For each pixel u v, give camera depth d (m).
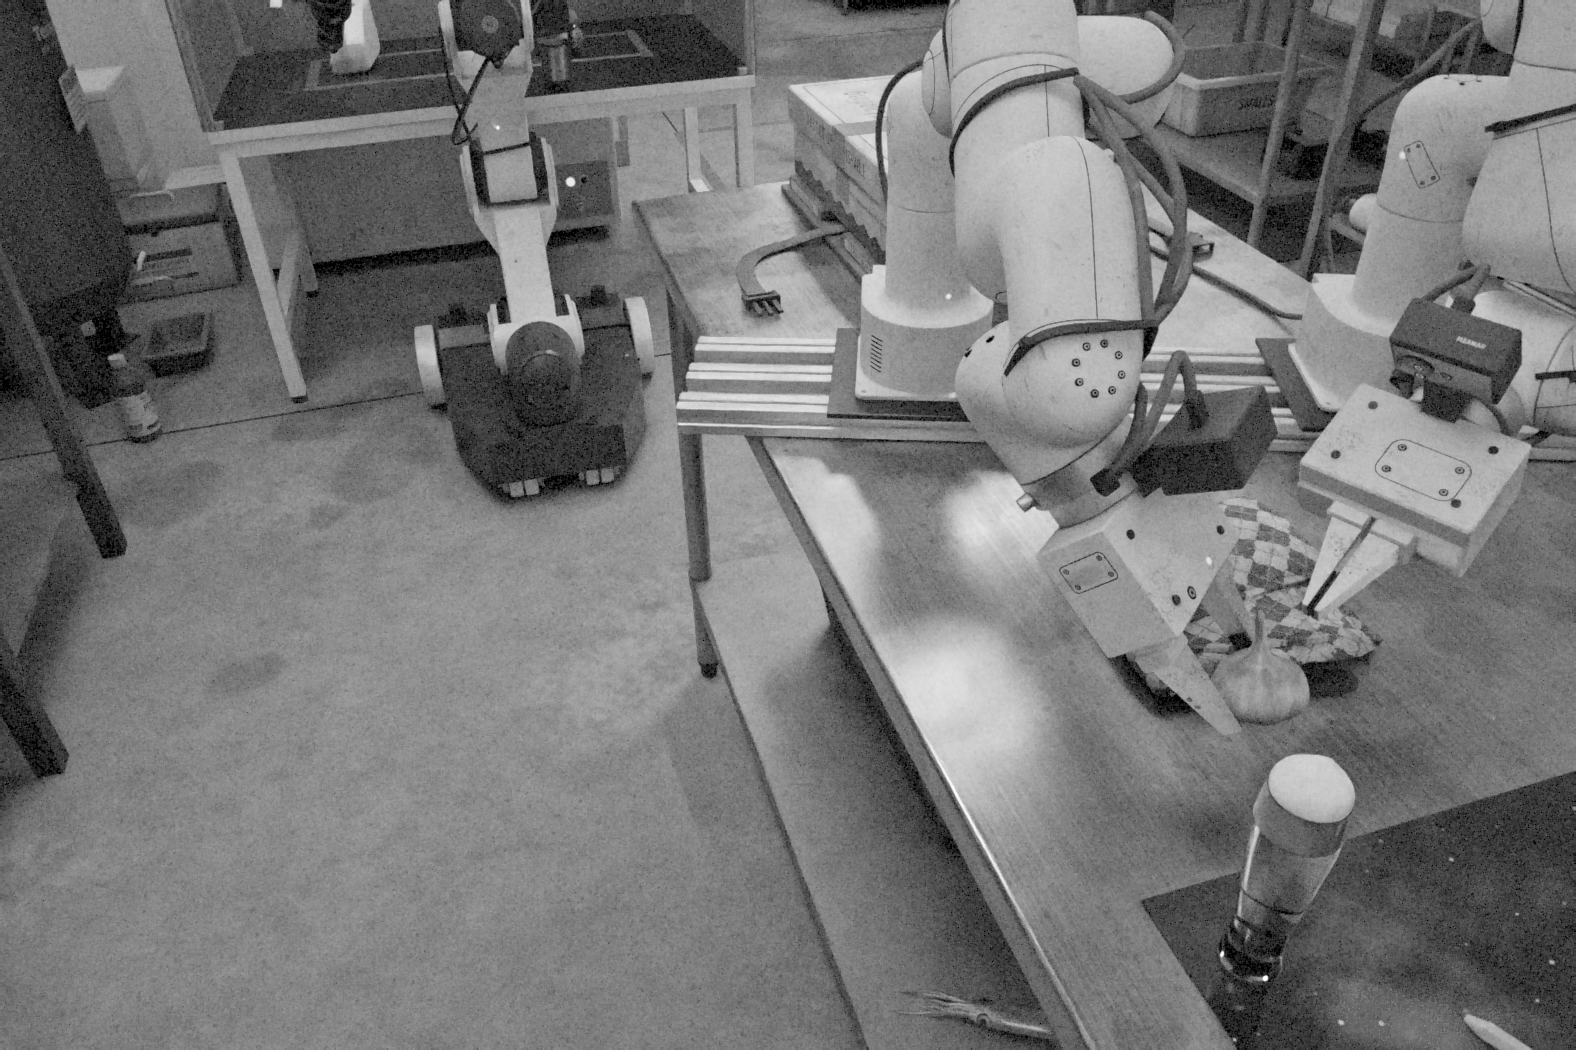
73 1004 1.599
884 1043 1.289
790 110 1.584
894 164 0.997
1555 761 0.753
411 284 3.588
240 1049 1.542
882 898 1.447
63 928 1.702
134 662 2.184
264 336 3.317
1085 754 0.770
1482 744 0.767
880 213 1.336
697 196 1.647
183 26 2.436
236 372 3.140
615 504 2.579
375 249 3.635
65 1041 1.553
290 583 2.373
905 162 0.984
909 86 0.964
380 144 3.466
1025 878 0.690
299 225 3.400
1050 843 0.711
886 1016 1.316
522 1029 1.561
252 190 3.433
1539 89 0.692
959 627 0.877
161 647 2.218
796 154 1.616
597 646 2.195
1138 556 0.666
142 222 3.417
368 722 2.043
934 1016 1.312
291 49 3.178
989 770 0.760
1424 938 0.647
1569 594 0.891
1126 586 0.667
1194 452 0.623
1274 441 1.060
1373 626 0.866
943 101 0.773
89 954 1.665
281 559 2.441
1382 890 0.674
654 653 2.175
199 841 1.832
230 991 1.614
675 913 1.707
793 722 1.699
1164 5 5.380
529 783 1.920
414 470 2.713
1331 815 0.542
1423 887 0.675
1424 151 0.939
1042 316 0.621
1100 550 0.665
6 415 2.979
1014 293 0.633
